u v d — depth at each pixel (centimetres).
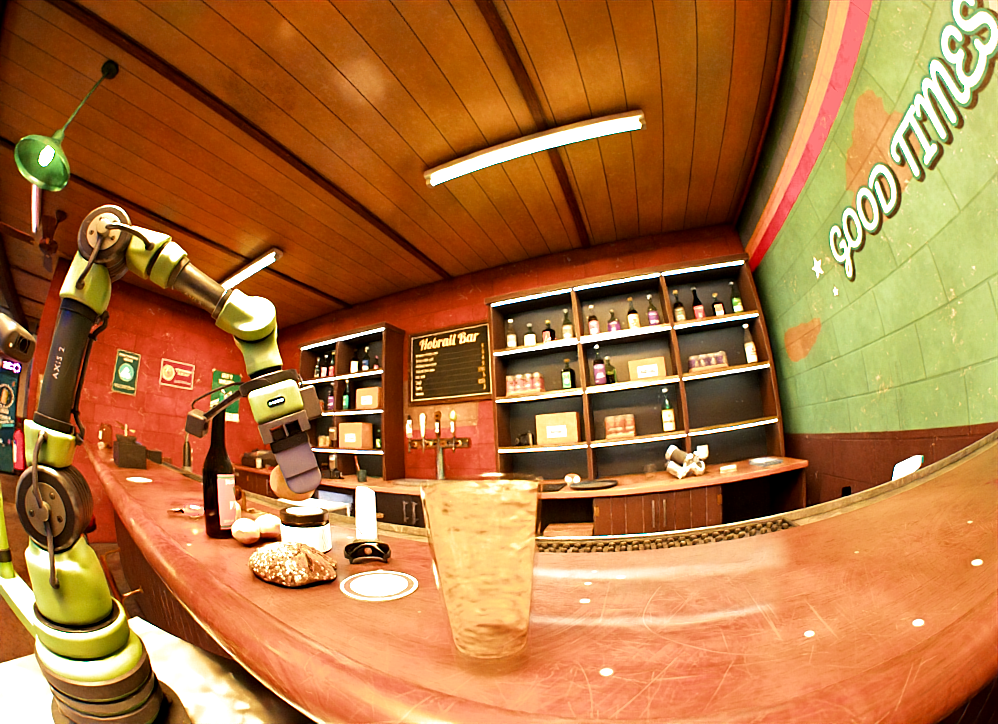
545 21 96.6
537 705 14.0
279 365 33.1
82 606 8.4
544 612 27.3
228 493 44.0
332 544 48.5
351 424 299.6
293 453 30.2
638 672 15.7
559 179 194.3
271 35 82.0
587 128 148.7
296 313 373.7
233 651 15.2
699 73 111.6
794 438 171.4
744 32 82.4
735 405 207.6
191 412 27.6
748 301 205.5
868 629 8.9
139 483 64.0
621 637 20.8
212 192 161.2
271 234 220.0
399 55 108.5
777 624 15.4
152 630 25.1
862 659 6.9
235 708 18.4
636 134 157.2
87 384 178.3
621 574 34.1
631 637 20.5
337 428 308.0
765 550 29.5
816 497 135.6
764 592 20.8
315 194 188.7
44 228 83.1
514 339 271.8
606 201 218.2
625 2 83.8
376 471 308.5
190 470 134.0
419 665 18.6
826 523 29.4
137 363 238.5
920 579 8.9
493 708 12.3
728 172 176.9
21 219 78.3
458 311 311.7
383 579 35.5
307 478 30.7
